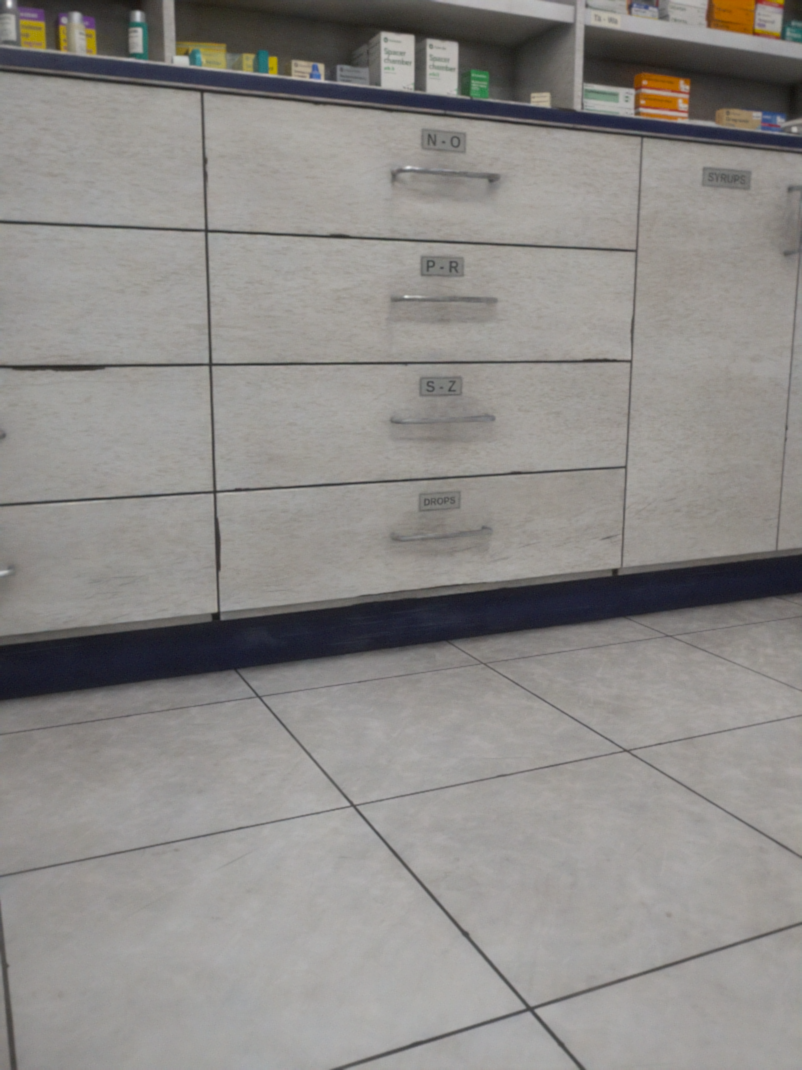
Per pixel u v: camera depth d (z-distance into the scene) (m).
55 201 1.401
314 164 1.542
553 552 1.858
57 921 0.964
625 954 0.915
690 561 2.024
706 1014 0.833
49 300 1.422
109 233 1.438
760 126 2.045
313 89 1.514
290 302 1.566
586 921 0.967
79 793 1.235
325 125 1.538
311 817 1.175
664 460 1.925
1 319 1.400
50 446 1.458
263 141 1.504
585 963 0.902
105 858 1.081
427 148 1.613
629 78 2.244
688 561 2.022
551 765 1.320
